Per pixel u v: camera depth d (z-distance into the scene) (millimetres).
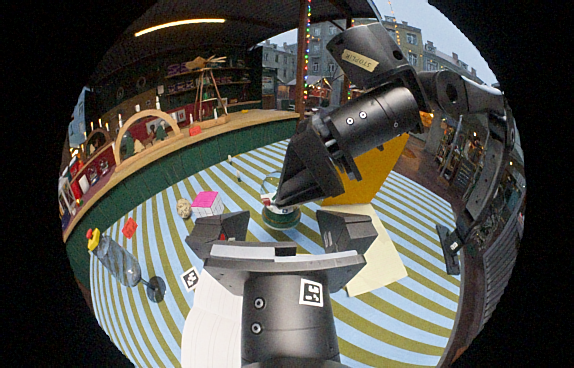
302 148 114
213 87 1983
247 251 79
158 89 1198
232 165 550
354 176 135
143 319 85
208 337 114
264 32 1402
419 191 464
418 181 2034
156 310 120
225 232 101
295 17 955
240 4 488
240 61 1893
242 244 82
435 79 63
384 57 72
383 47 68
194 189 419
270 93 4170
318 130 125
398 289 192
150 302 126
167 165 509
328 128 108
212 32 985
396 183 499
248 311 60
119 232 219
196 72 1494
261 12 757
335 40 79
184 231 286
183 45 982
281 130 1005
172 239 261
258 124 831
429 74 70
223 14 603
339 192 135
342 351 117
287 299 62
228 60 1735
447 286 151
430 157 3591
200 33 873
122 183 326
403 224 328
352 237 93
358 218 105
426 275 197
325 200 351
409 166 2538
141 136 593
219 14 563
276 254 88
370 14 520
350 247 100
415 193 450
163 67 1013
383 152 246
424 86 87
